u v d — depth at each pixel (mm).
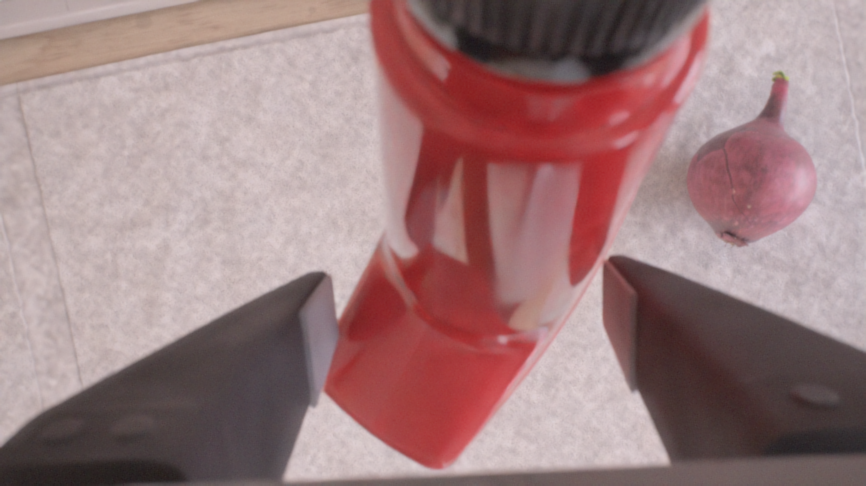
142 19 498
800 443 76
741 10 497
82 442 82
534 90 63
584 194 79
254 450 100
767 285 492
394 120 78
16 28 479
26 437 84
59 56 497
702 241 493
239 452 94
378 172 493
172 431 83
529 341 149
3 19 475
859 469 65
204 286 490
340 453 488
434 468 167
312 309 137
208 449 85
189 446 82
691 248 492
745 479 64
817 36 497
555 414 489
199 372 100
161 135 493
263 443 105
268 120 494
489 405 157
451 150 72
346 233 492
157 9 498
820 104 496
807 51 497
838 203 494
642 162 80
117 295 490
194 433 84
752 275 492
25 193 492
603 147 69
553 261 101
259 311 128
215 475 85
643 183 494
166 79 494
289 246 491
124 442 81
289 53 495
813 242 493
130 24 498
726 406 86
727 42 497
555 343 490
